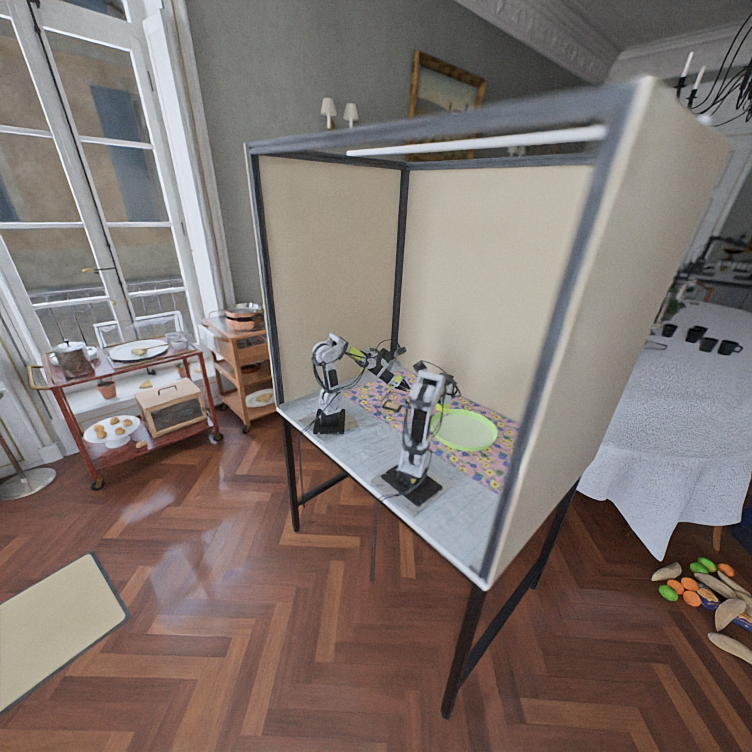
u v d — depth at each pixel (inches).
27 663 56.23
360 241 62.91
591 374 31.61
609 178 18.91
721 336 117.54
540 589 68.95
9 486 86.71
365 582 68.79
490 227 55.35
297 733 49.88
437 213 61.63
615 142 18.33
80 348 75.41
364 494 88.70
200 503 84.62
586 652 59.92
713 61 194.42
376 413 62.71
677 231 33.39
